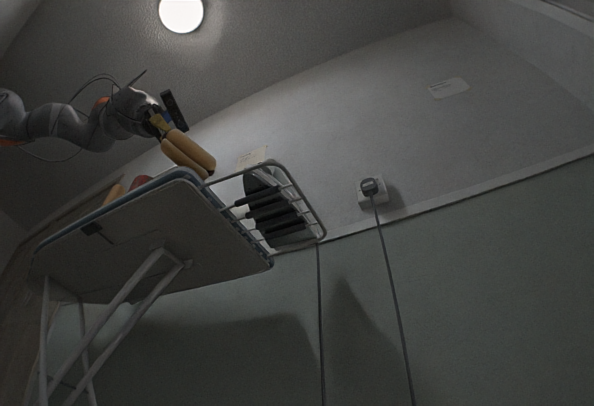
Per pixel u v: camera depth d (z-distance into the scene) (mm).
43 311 699
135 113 721
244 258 736
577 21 538
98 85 1825
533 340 436
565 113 703
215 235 674
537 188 622
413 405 435
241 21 1580
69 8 1403
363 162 987
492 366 449
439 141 888
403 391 500
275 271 853
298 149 1218
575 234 505
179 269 724
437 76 1128
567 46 651
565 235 517
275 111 1571
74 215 2257
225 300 864
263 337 725
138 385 779
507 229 605
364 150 1026
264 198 614
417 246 698
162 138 634
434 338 541
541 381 382
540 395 368
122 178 2111
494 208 655
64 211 2478
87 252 753
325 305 710
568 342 394
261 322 758
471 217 673
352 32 1618
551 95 772
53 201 2688
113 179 2252
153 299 691
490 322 503
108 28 1543
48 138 2122
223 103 1974
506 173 697
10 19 1171
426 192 789
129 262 775
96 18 1483
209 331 811
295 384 606
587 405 306
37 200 2681
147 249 725
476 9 1155
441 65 1171
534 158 677
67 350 1059
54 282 873
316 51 1713
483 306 531
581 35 562
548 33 718
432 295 602
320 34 1635
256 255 725
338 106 1308
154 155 2079
